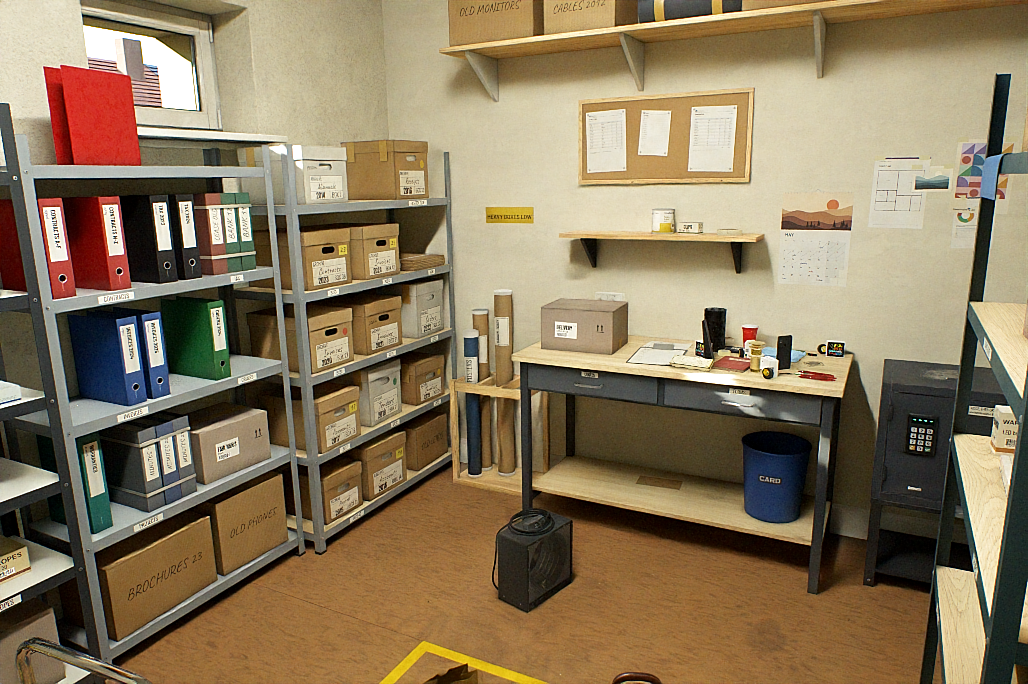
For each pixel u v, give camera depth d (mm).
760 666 2542
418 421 4158
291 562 3307
